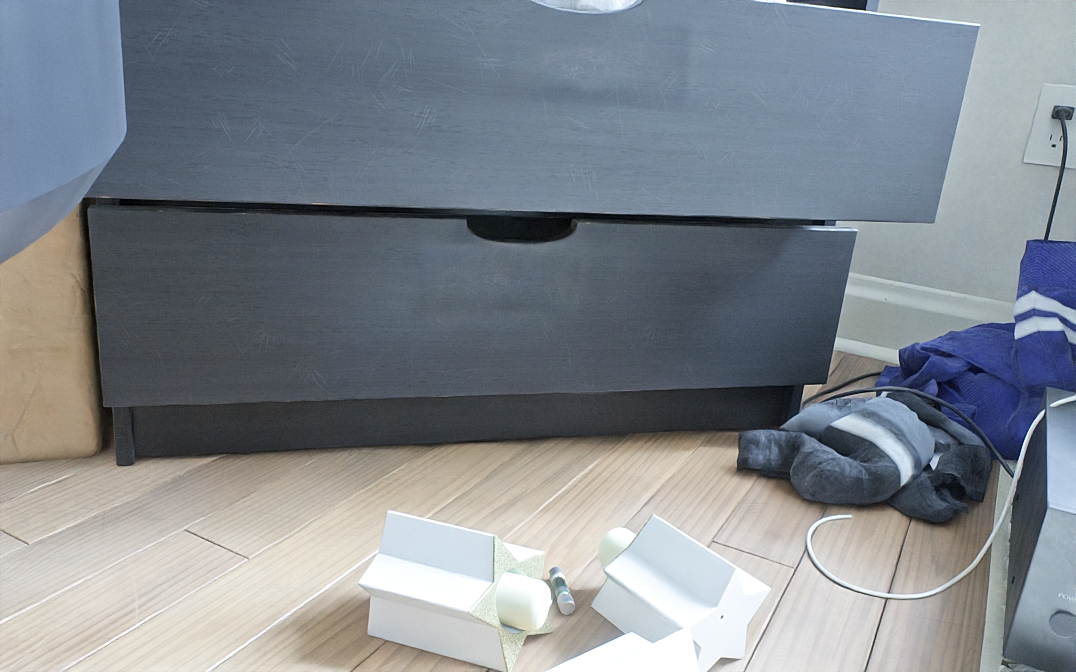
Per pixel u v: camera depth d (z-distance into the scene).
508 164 0.756
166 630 0.682
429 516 0.879
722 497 0.965
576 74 0.746
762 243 0.988
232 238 0.826
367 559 0.798
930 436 0.993
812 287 1.026
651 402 1.081
